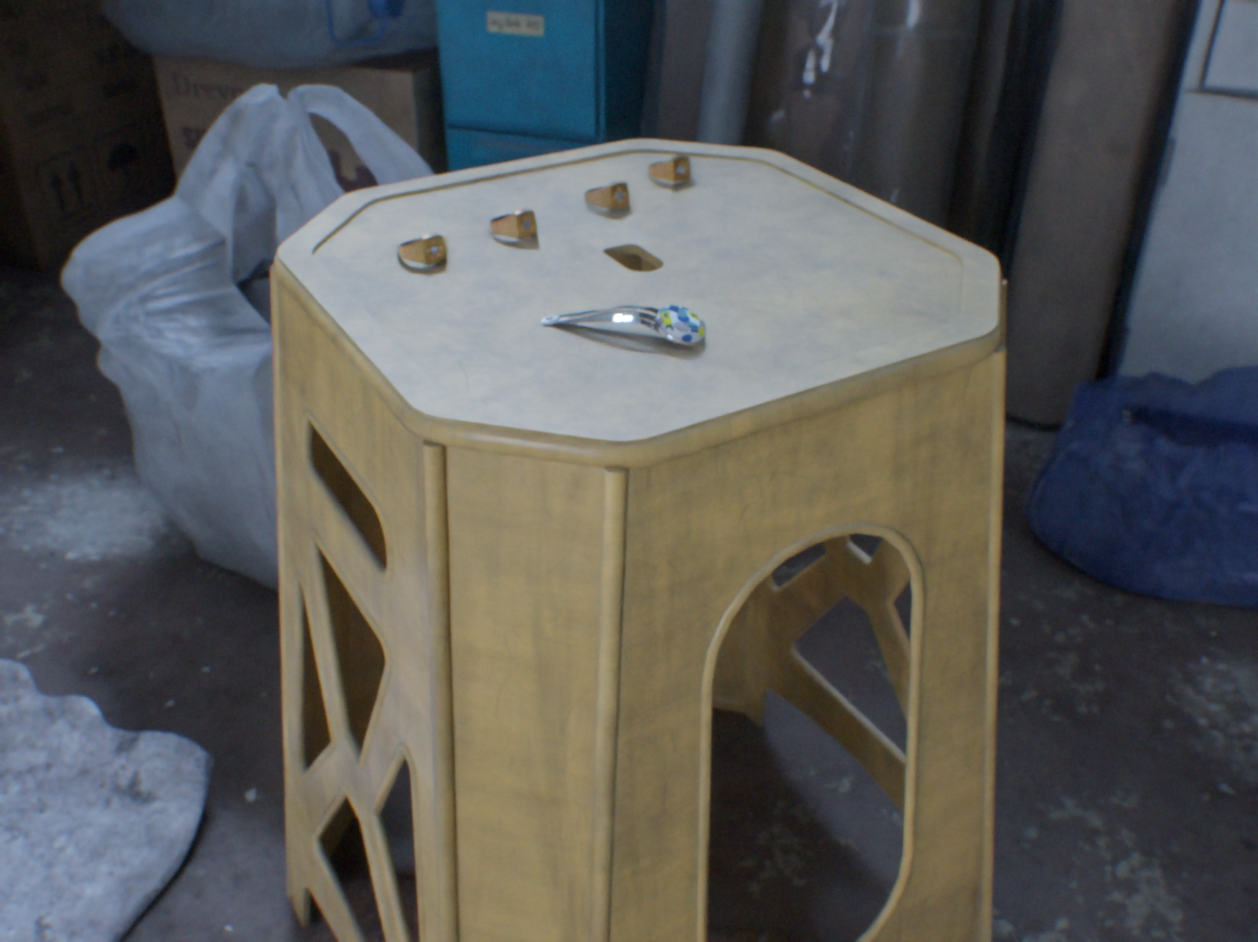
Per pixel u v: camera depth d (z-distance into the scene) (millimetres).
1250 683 993
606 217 593
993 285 524
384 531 491
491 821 503
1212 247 1211
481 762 492
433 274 537
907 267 544
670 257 553
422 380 454
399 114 1518
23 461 1266
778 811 882
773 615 861
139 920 804
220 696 979
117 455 1276
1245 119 1144
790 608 835
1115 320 1538
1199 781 906
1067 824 872
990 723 592
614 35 1461
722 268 543
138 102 1755
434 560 452
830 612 1067
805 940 790
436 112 1555
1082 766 918
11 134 1565
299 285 527
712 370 464
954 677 565
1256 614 1065
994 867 841
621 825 490
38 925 797
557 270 541
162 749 890
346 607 757
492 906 522
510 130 1525
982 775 608
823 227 582
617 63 1488
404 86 1495
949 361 478
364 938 667
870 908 813
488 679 474
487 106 1513
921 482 502
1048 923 804
